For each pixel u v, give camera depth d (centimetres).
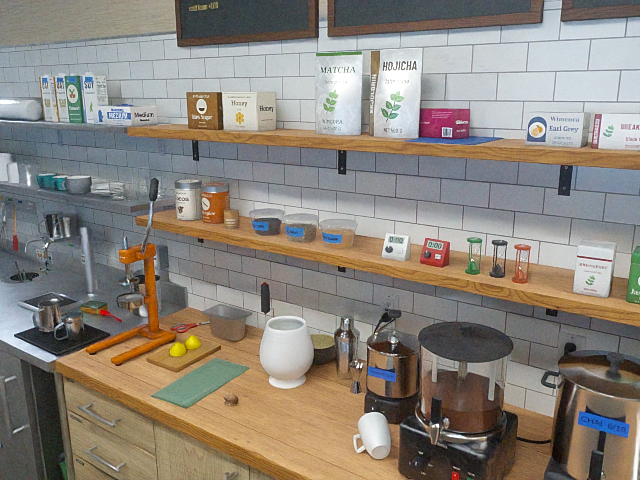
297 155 201.6
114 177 265.5
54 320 223.3
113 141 260.4
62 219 278.1
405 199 180.5
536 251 160.1
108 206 230.1
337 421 165.4
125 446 191.5
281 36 192.2
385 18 169.8
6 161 284.6
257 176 214.4
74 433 210.4
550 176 153.9
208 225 207.5
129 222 266.0
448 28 159.3
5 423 220.2
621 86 140.0
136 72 241.7
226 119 193.0
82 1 252.7
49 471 228.7
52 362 203.4
